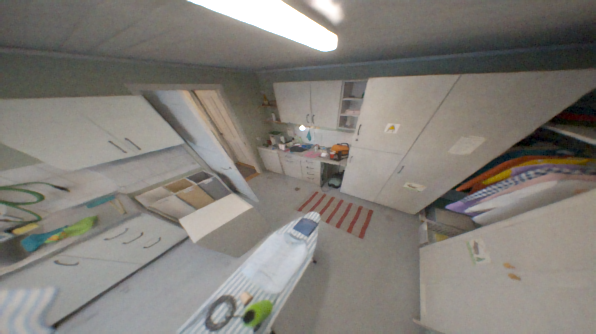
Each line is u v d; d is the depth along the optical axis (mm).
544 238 649
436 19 546
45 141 864
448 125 1062
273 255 883
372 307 1202
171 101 1127
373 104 1197
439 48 967
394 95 1084
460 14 511
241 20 534
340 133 2159
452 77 879
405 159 1423
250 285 762
